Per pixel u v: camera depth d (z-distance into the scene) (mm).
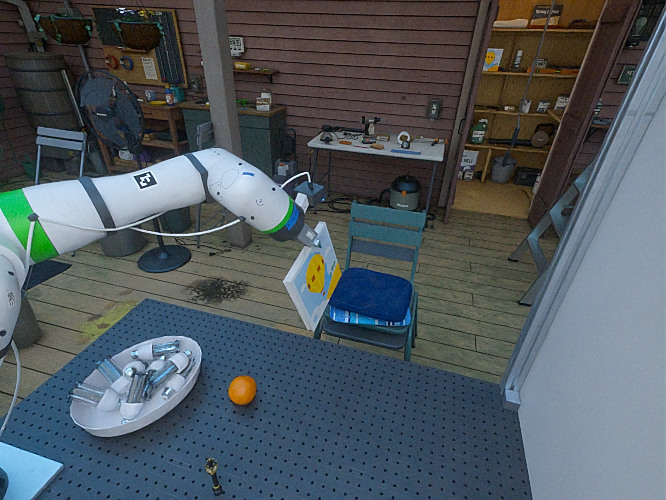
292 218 775
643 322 532
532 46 4064
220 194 700
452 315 2431
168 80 4061
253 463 839
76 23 2494
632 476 502
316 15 3370
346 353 1128
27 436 884
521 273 2882
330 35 3413
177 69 3966
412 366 1092
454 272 2864
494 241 3313
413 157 3072
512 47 4117
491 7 2713
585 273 734
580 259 759
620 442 537
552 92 4223
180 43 3828
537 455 808
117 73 4207
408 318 1549
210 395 987
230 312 2385
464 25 3090
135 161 4348
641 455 491
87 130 4388
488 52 4003
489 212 3850
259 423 922
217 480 762
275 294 2559
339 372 1065
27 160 4229
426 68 3322
